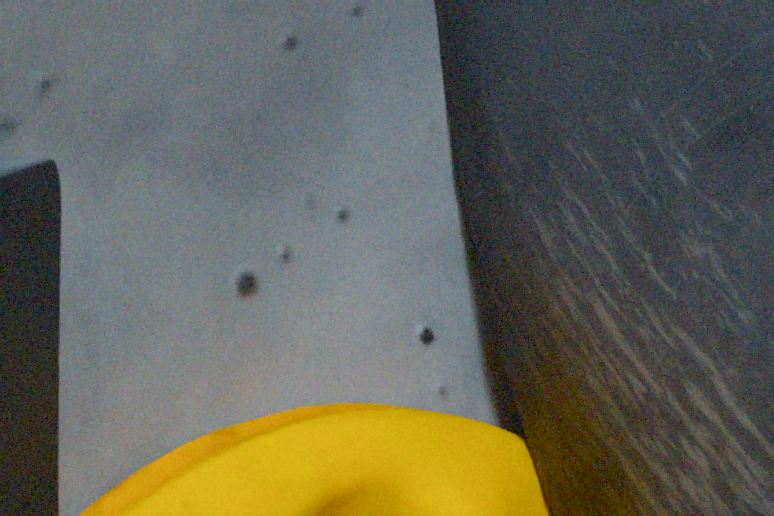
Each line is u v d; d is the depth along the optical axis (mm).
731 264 219
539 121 246
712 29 216
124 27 252
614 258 237
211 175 261
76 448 249
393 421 260
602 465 253
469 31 263
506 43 252
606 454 251
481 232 272
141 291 255
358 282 277
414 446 259
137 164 254
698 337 226
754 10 211
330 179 273
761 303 216
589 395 250
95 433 251
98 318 251
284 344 269
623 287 237
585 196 240
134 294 254
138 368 255
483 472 265
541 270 254
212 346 262
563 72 239
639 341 237
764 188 213
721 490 230
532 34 245
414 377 284
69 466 248
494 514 261
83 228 249
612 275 238
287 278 269
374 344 279
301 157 270
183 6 257
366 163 277
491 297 272
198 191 260
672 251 226
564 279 249
